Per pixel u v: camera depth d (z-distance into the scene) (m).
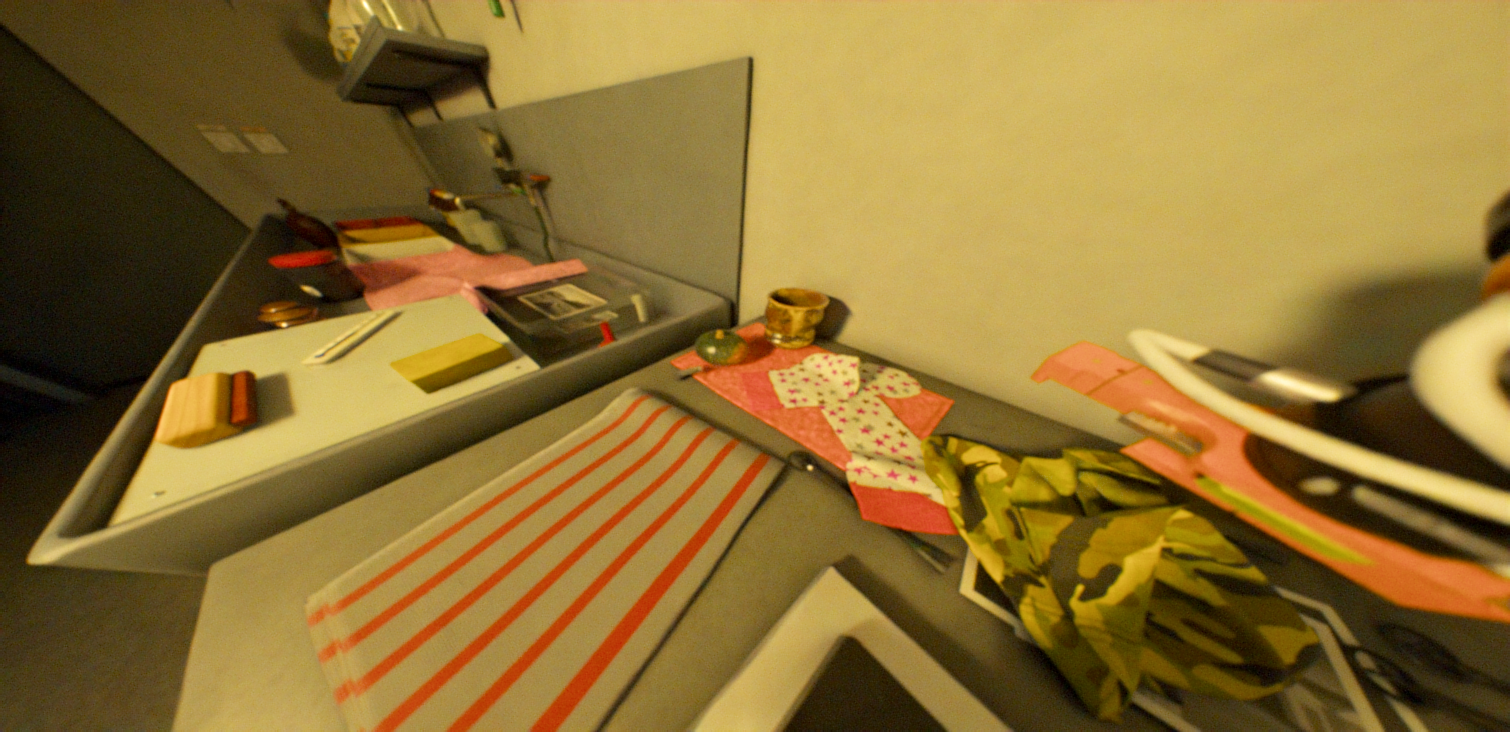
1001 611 0.189
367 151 1.528
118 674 0.672
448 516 0.231
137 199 1.248
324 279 0.724
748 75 0.332
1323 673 0.168
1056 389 0.321
